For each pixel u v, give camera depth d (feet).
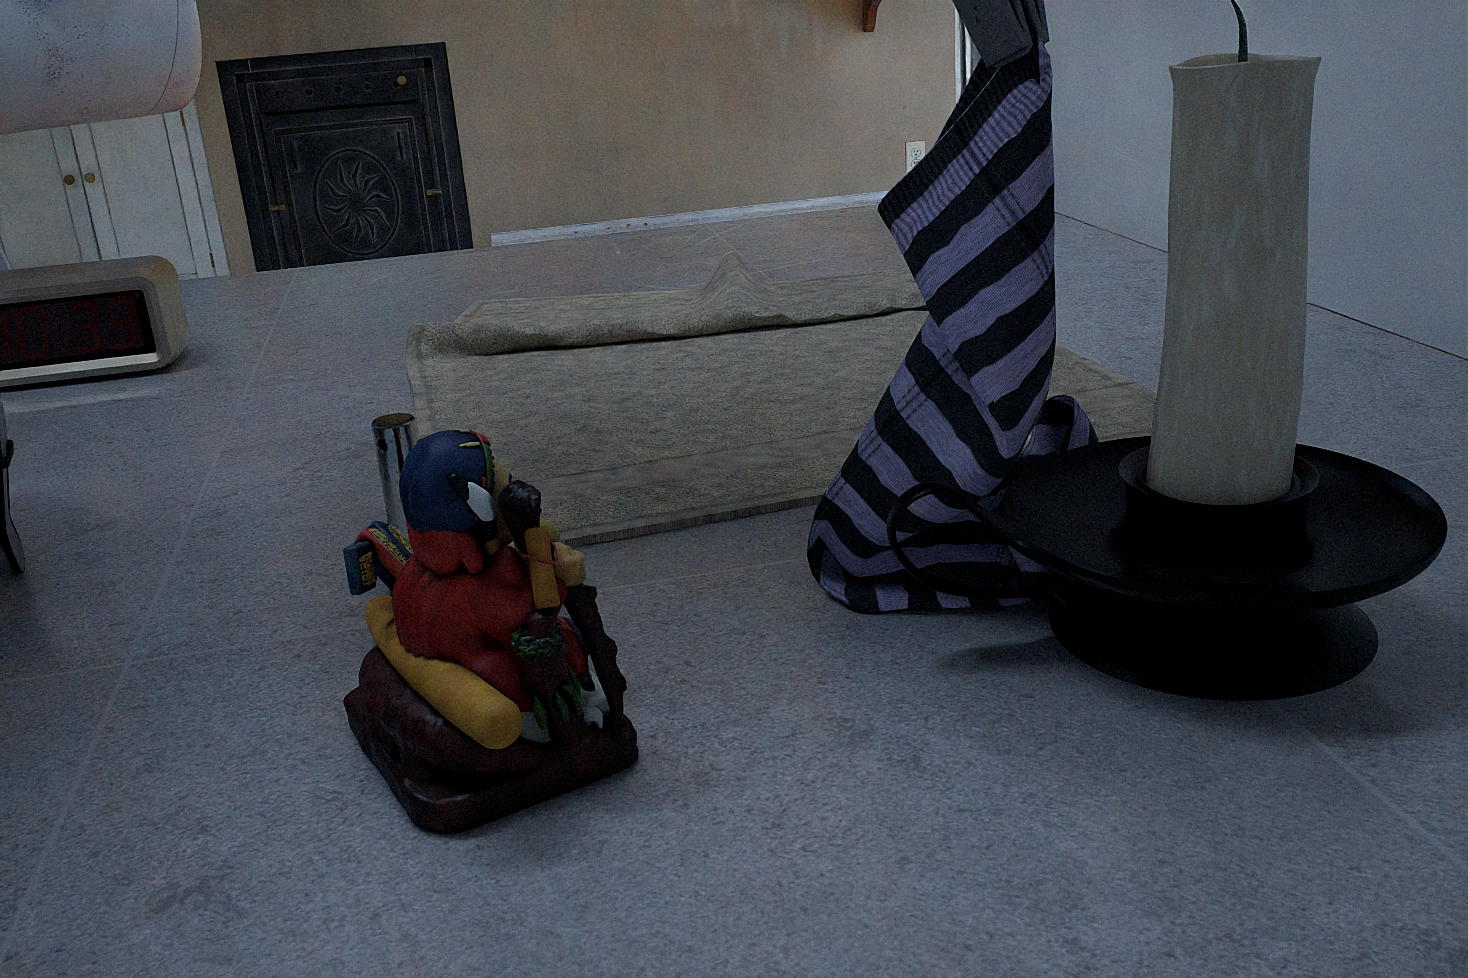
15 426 2.518
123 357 2.779
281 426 2.402
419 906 1.125
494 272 3.529
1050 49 3.644
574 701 1.228
